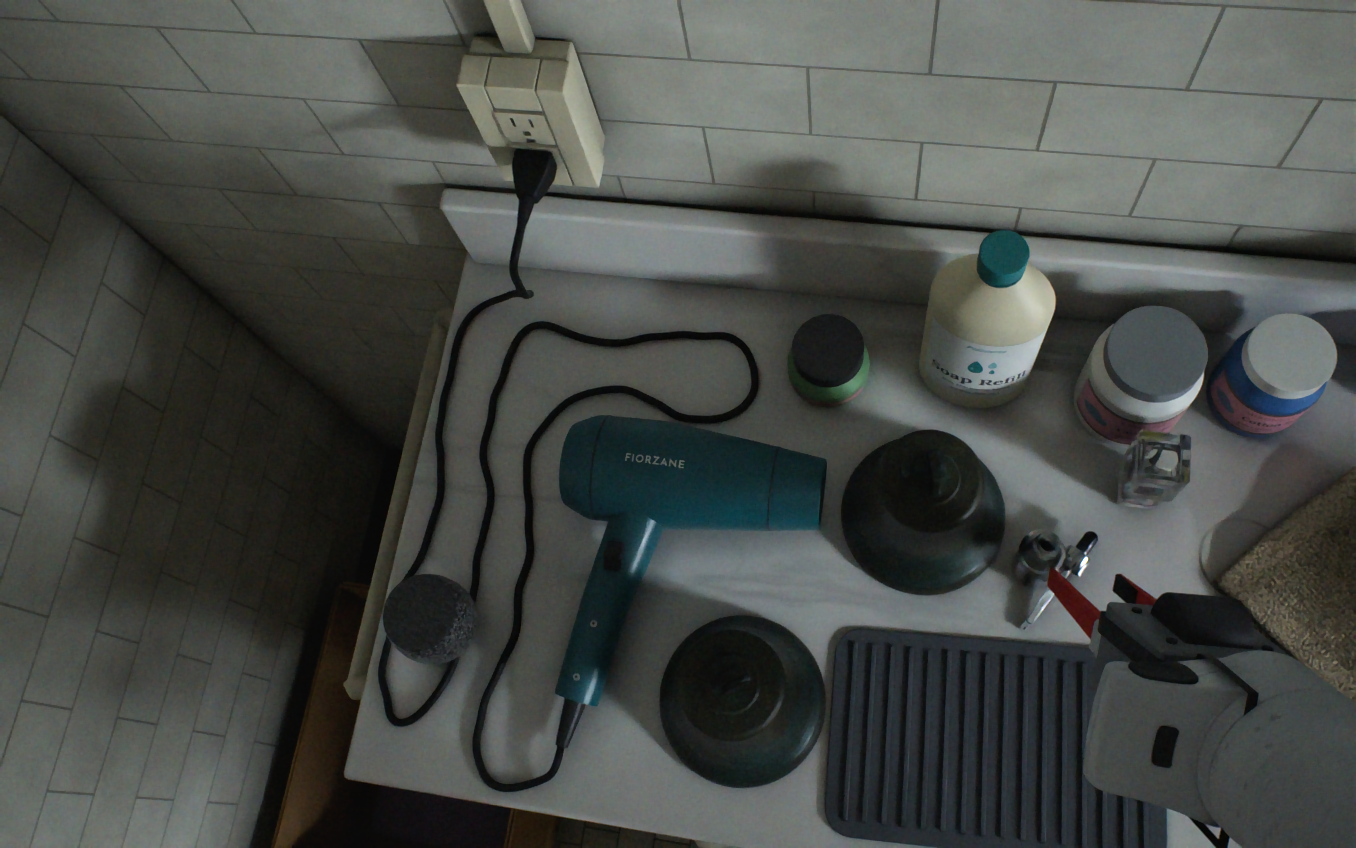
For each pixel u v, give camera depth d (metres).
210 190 1.058
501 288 1.043
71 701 1.151
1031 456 0.935
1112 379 0.852
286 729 1.591
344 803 1.692
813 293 0.998
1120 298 0.918
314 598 1.629
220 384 1.345
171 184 1.059
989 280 0.775
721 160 0.870
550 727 0.914
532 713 0.920
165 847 1.338
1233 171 0.780
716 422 0.978
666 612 0.932
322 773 1.611
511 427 0.999
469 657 0.940
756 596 0.927
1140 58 0.690
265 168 1.000
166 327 1.235
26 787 1.102
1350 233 0.827
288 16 0.788
